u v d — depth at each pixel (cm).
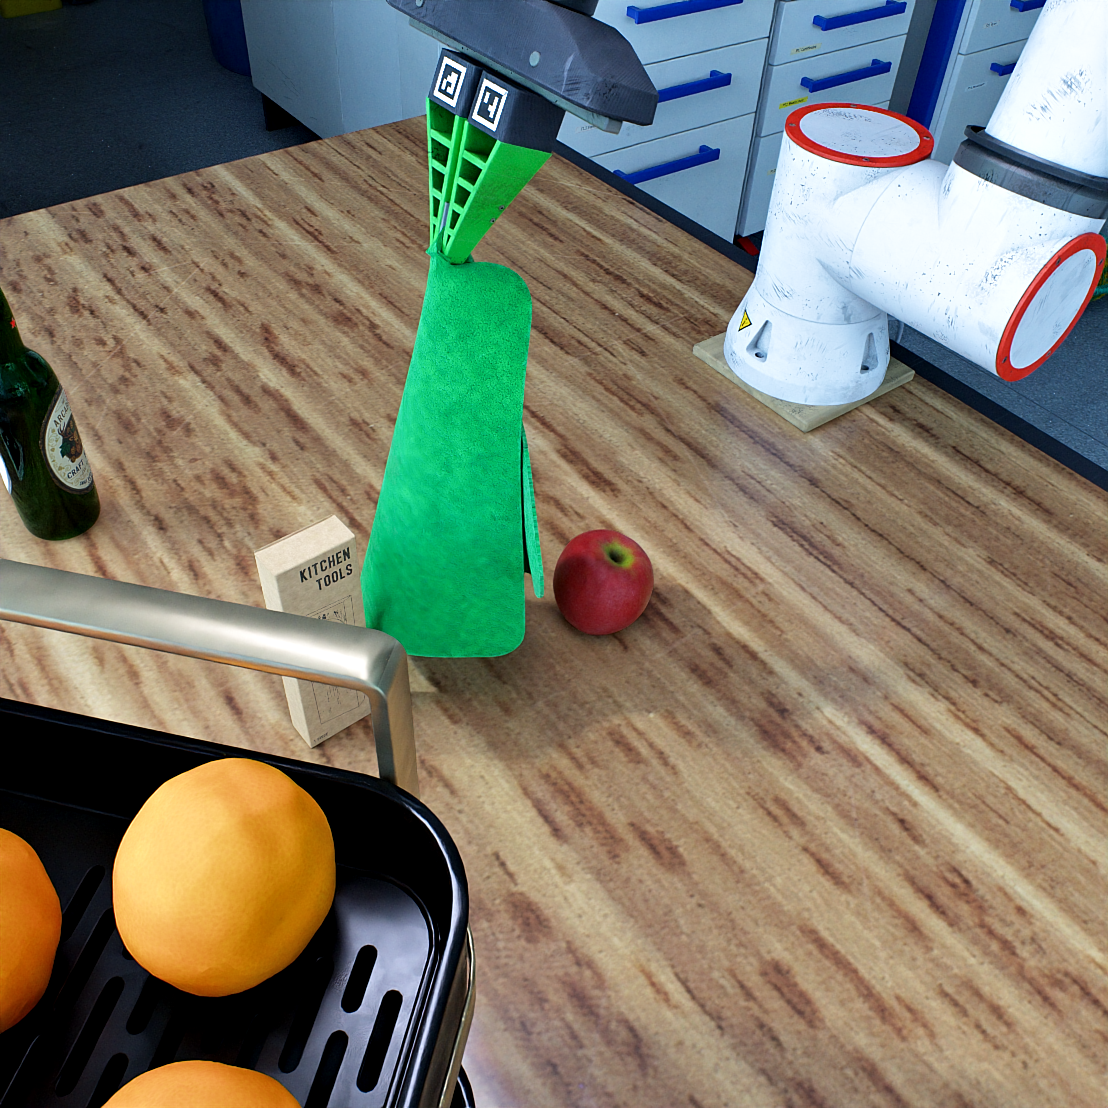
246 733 65.3
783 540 80.0
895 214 76.5
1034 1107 51.2
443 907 30.5
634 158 203.1
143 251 107.3
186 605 28.9
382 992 28.8
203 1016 28.1
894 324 237.7
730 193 226.1
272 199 116.6
